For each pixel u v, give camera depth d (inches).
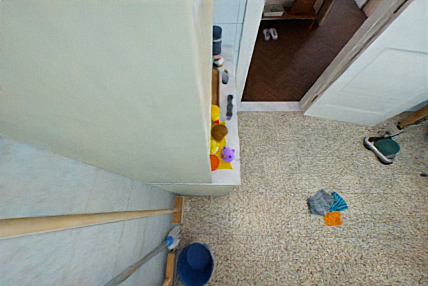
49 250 12.03
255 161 65.64
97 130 8.28
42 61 4.30
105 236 18.18
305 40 95.22
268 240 54.26
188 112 6.54
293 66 86.84
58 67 4.48
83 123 7.58
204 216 57.74
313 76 83.60
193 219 57.42
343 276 49.89
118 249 20.66
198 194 55.05
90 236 15.99
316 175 62.76
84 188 15.22
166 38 3.65
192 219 57.43
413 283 48.82
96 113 6.73
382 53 43.40
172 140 9.41
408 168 63.03
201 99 5.82
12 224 7.92
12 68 4.54
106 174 18.29
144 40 3.70
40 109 6.50
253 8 36.08
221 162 29.15
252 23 39.09
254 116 74.46
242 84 58.83
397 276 49.59
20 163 10.20
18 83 5.10
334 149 66.96
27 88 5.32
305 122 72.54
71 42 3.78
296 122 72.64
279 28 100.39
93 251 16.40
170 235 37.08
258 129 71.64
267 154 66.75
